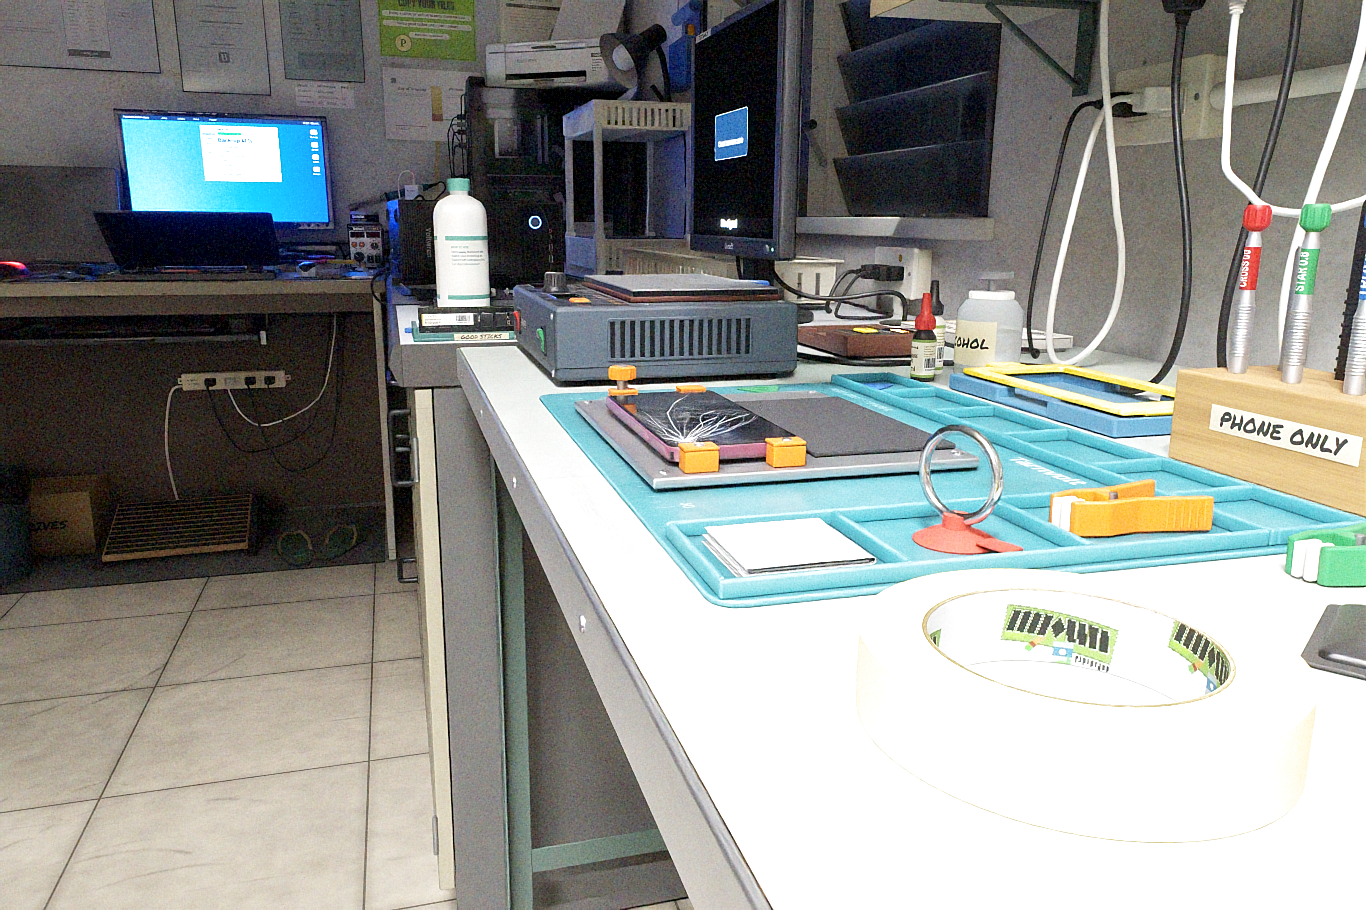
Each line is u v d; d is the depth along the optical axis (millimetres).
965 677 255
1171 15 967
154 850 1480
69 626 2276
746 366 861
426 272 2000
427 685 1395
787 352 868
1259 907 209
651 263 2004
